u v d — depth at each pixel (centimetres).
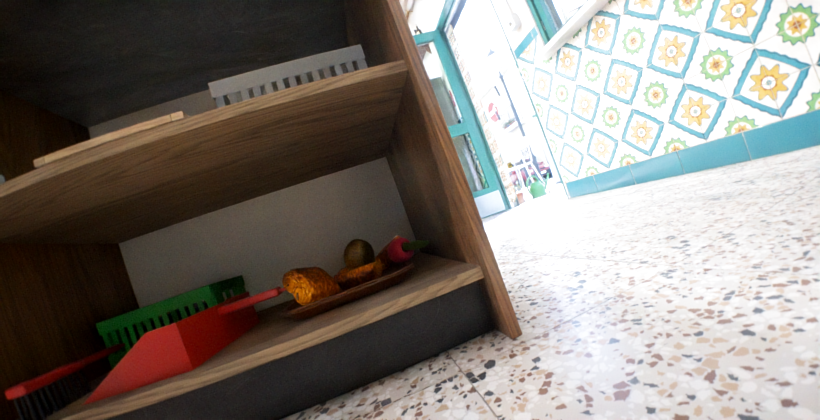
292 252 90.9
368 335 46.8
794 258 34.4
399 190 94.8
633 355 30.9
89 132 82.7
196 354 43.2
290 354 44.5
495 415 30.3
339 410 41.2
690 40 110.6
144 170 46.8
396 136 72.2
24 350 46.6
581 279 58.1
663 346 30.3
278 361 44.1
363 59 56.3
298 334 42.6
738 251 43.2
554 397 29.5
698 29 106.3
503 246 123.3
